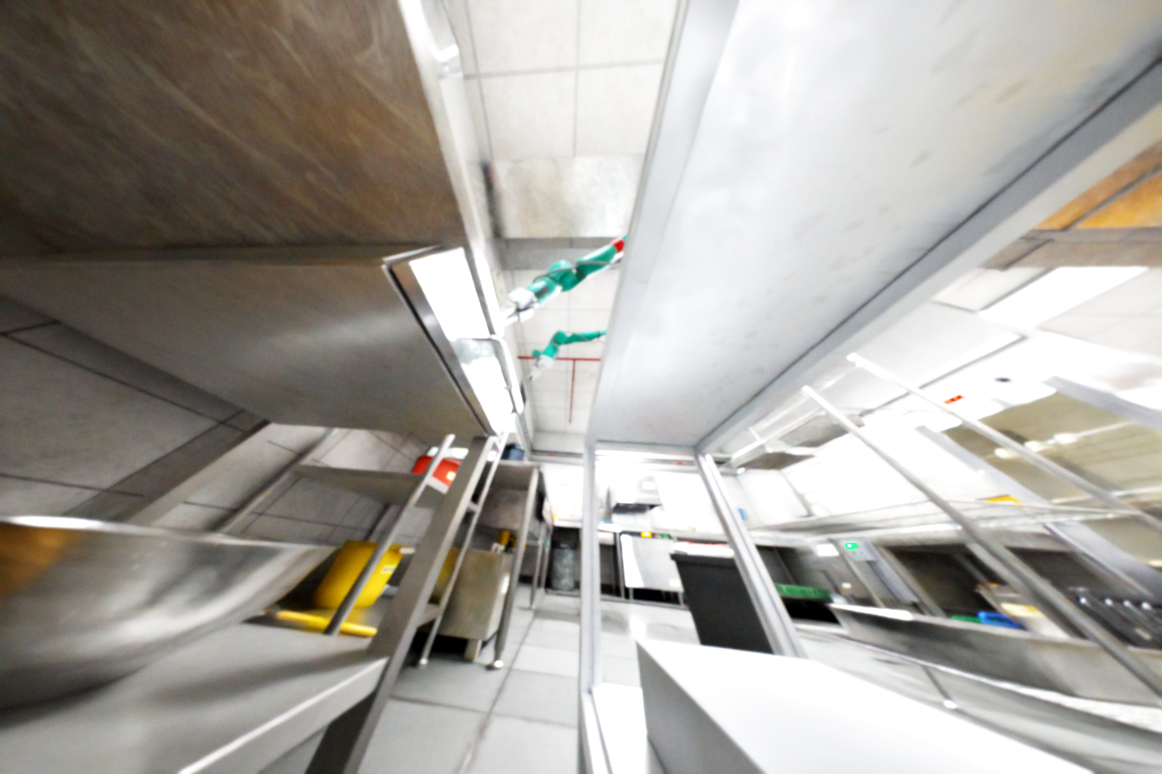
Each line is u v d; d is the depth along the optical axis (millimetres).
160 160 265
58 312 313
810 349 440
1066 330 2385
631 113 1486
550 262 2101
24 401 356
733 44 195
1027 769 165
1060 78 195
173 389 487
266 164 259
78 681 165
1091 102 203
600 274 2331
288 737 173
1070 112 207
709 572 918
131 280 260
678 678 249
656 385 565
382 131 231
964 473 1866
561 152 1656
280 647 268
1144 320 2240
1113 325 2303
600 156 1457
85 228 336
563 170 1524
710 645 796
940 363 2035
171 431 489
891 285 332
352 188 270
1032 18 176
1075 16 174
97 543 162
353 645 292
